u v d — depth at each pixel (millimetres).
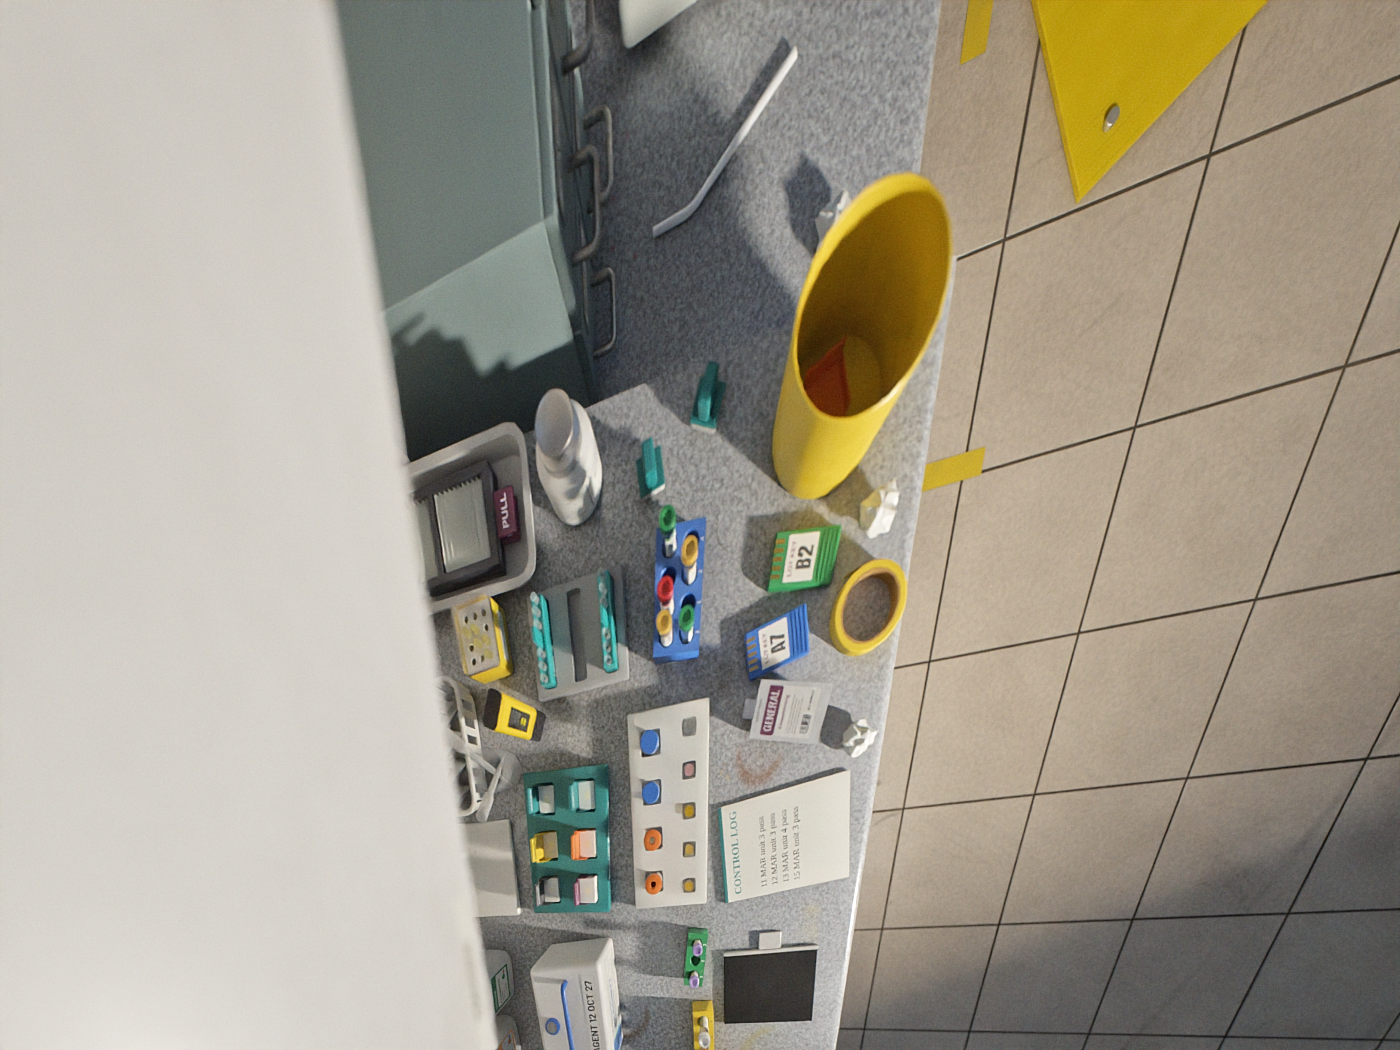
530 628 517
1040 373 890
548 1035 612
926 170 842
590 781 558
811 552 431
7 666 57
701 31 420
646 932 628
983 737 1113
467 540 495
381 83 352
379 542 125
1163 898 1130
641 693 523
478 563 494
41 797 60
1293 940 1091
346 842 115
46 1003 61
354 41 347
